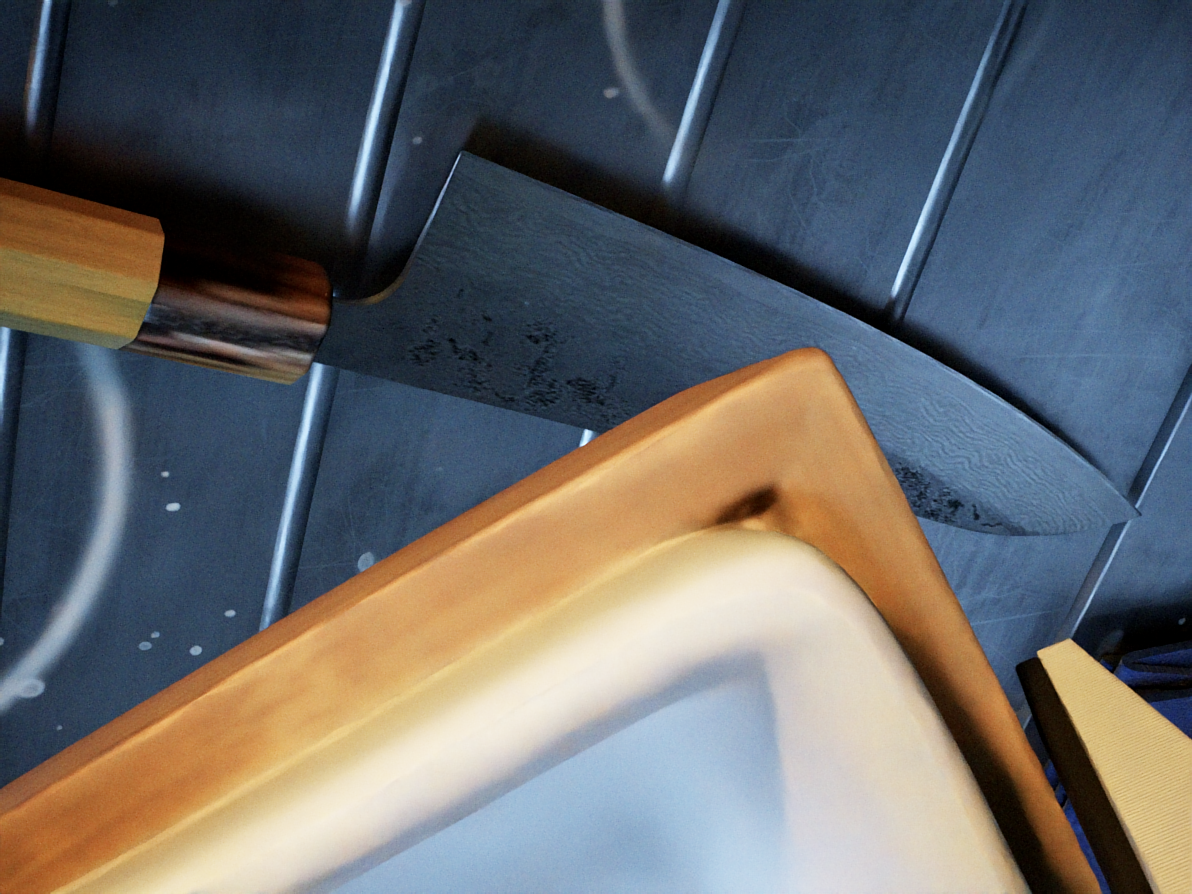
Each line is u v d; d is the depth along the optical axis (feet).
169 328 0.999
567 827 0.480
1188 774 0.396
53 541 1.145
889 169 1.192
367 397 1.165
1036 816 0.442
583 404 1.187
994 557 1.498
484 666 0.381
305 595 1.257
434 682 0.397
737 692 0.400
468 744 0.365
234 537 1.200
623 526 0.390
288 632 0.424
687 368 1.199
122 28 0.933
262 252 1.026
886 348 1.256
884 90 1.147
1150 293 1.358
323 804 0.370
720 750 0.447
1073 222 1.282
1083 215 1.281
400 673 0.399
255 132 1.008
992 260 1.279
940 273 1.271
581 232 1.097
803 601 0.362
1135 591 1.577
